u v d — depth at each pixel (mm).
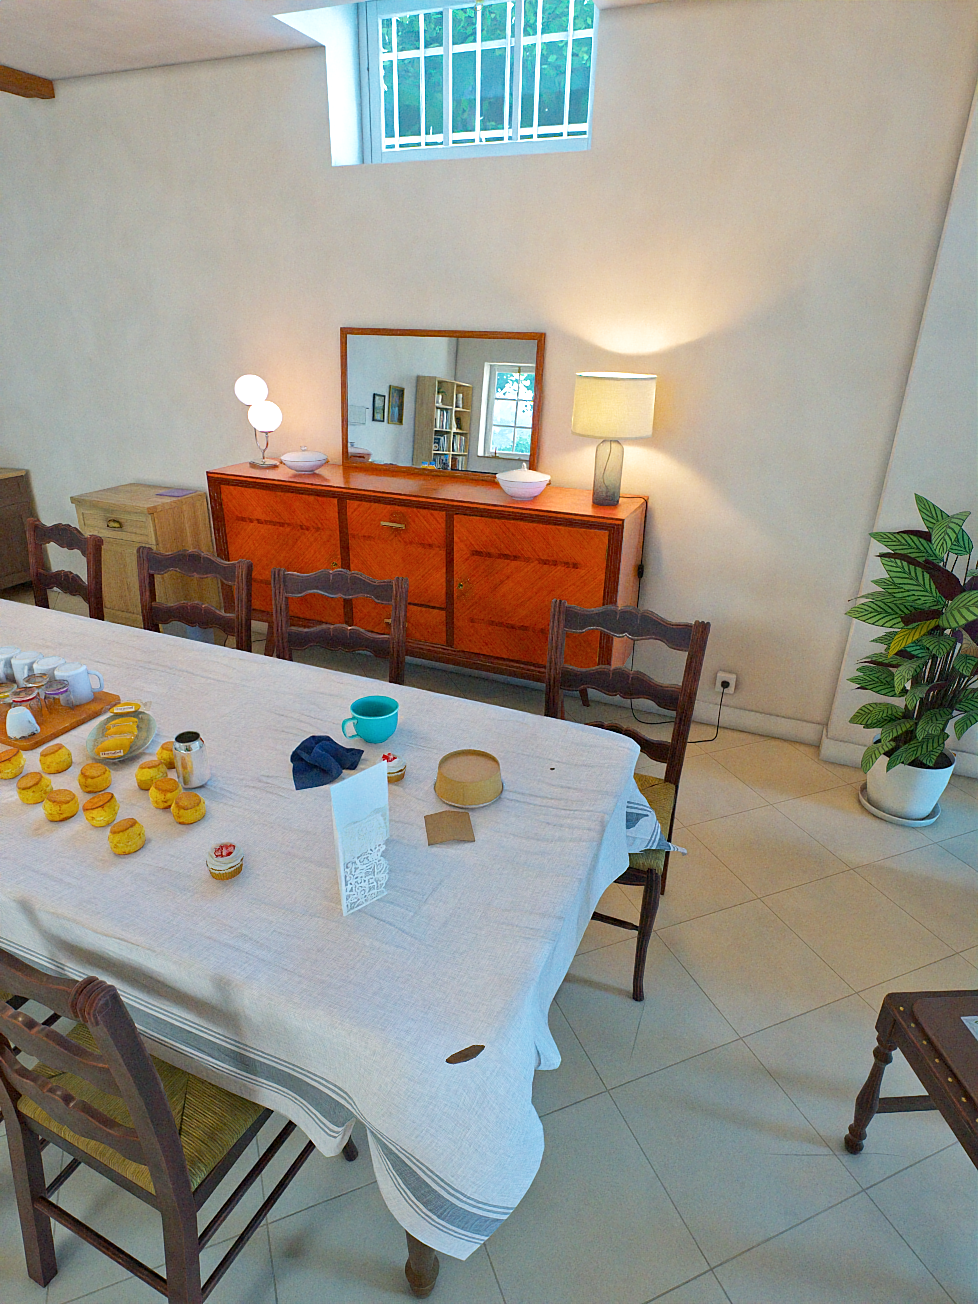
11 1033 1096
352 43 3221
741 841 2696
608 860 1688
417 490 3208
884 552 2646
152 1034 1301
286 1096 1215
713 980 2121
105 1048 959
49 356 4259
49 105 3670
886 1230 1541
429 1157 1056
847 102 2491
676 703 2136
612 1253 1493
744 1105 1783
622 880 1925
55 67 3415
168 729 1847
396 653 2414
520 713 1905
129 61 3312
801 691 3272
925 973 2159
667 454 3128
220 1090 1305
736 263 2782
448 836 1466
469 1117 1047
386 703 1846
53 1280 1433
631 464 3201
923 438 2651
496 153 3207
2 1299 1404
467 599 3208
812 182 2605
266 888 1340
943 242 2433
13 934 1360
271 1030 1131
